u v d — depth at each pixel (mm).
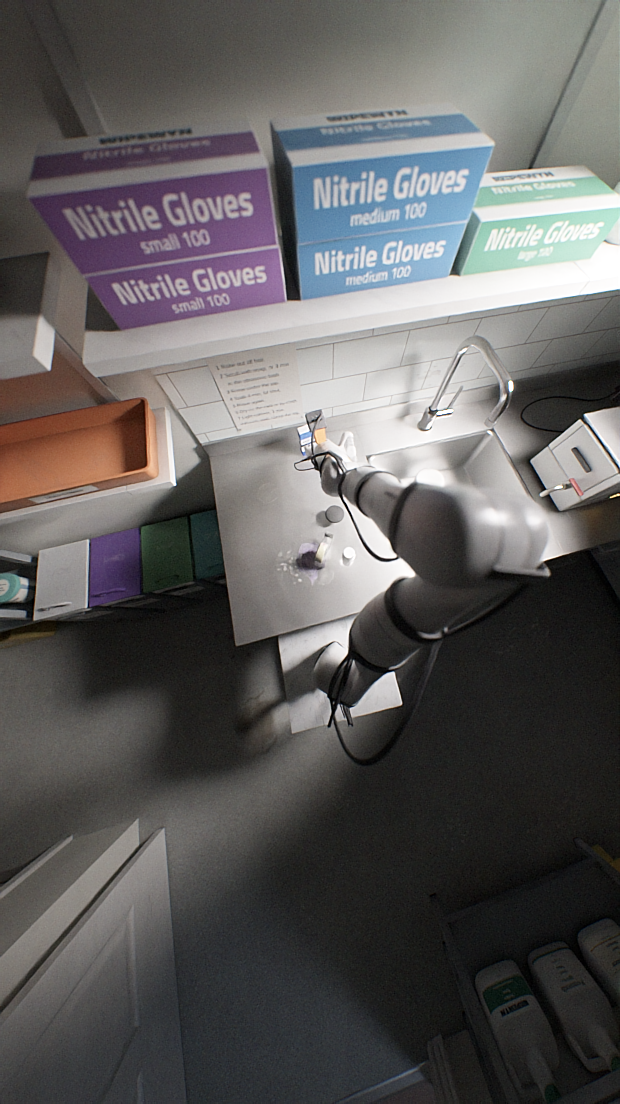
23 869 1090
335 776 1341
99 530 1138
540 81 365
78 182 252
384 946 1149
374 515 319
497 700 1458
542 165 438
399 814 1295
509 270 416
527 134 409
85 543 1119
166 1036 993
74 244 279
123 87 296
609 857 1207
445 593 293
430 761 1366
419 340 691
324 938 1154
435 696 1460
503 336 745
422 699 1455
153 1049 934
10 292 355
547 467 820
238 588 745
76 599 1045
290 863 1233
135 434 638
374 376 761
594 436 680
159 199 267
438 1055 1019
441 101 361
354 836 1267
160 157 269
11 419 610
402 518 250
